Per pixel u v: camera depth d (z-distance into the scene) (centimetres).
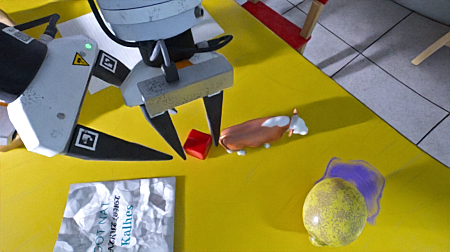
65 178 37.2
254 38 50.6
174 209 35.4
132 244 33.2
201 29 51.4
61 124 21.1
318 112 43.0
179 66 23.9
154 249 33.0
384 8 128.5
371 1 130.9
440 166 39.0
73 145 22.0
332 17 125.2
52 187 36.6
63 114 21.4
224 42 27.3
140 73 25.8
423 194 37.0
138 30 21.0
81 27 51.1
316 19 73.6
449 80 108.1
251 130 33.6
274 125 33.6
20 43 19.4
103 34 50.3
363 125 42.0
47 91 21.0
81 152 22.5
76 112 22.6
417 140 95.4
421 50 115.8
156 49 19.1
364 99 103.4
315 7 69.7
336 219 28.7
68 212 34.9
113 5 19.6
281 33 80.9
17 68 19.0
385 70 110.5
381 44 117.4
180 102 22.8
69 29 50.8
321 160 39.1
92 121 41.5
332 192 30.4
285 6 128.4
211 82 22.7
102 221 34.4
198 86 22.3
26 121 19.7
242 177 37.6
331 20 124.2
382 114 100.3
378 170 38.5
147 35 21.2
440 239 34.6
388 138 40.9
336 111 43.1
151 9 19.6
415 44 117.4
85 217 34.7
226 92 44.6
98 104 43.0
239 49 49.2
